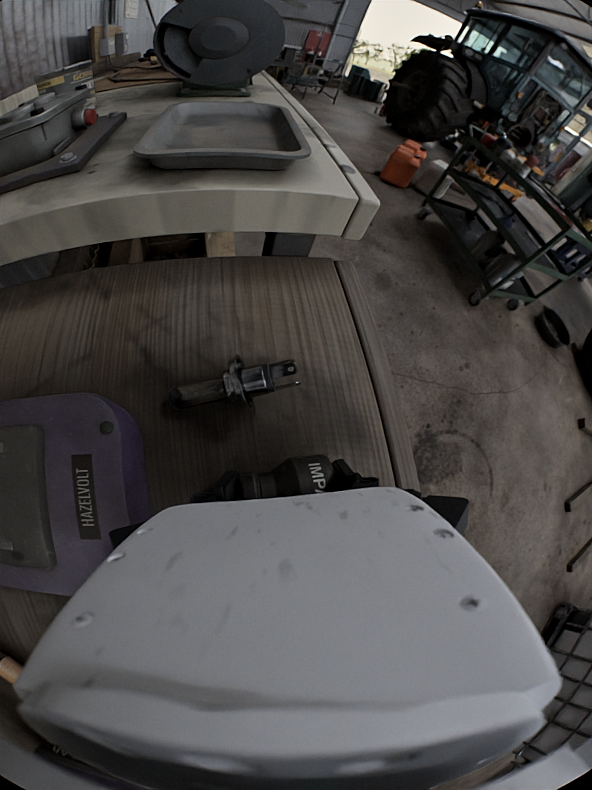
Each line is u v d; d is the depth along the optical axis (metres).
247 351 0.218
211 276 0.236
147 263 0.229
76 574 0.102
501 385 1.465
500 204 1.422
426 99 2.144
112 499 0.122
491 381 1.456
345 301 0.253
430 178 1.982
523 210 2.966
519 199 3.197
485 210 1.268
